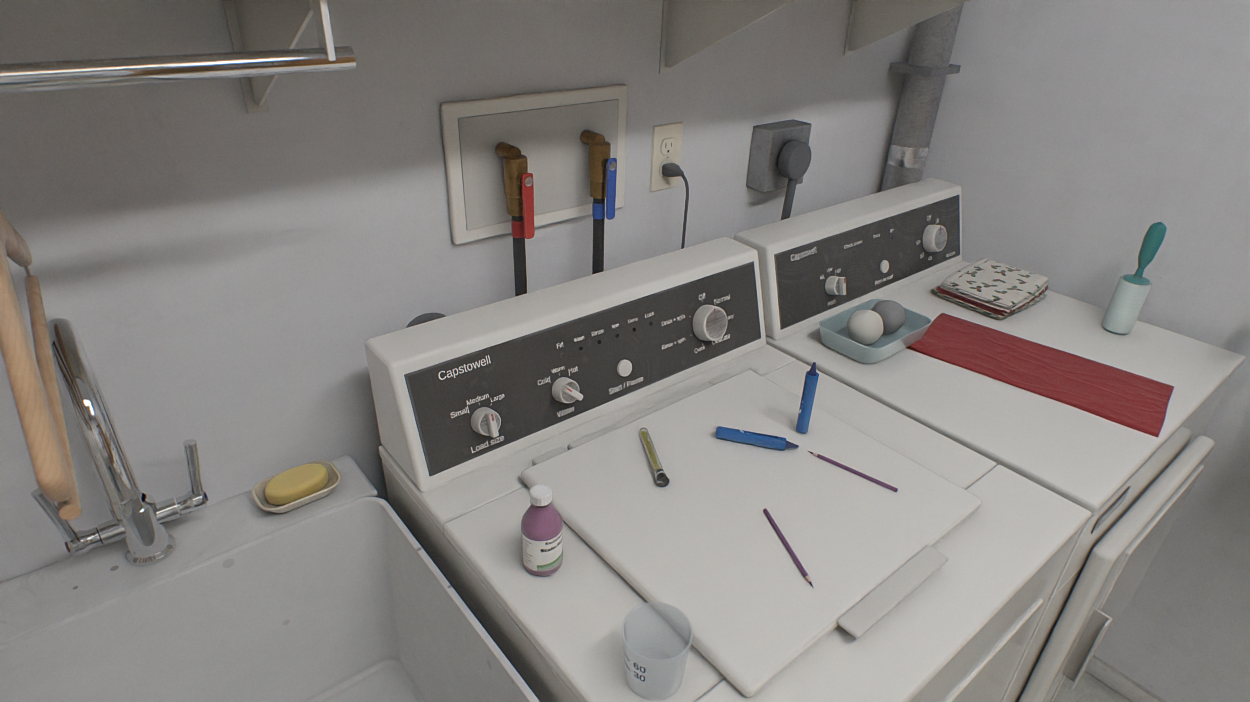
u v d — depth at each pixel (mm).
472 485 948
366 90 896
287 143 863
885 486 939
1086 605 1108
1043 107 1508
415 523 984
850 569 815
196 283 862
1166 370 1279
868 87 1556
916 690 707
